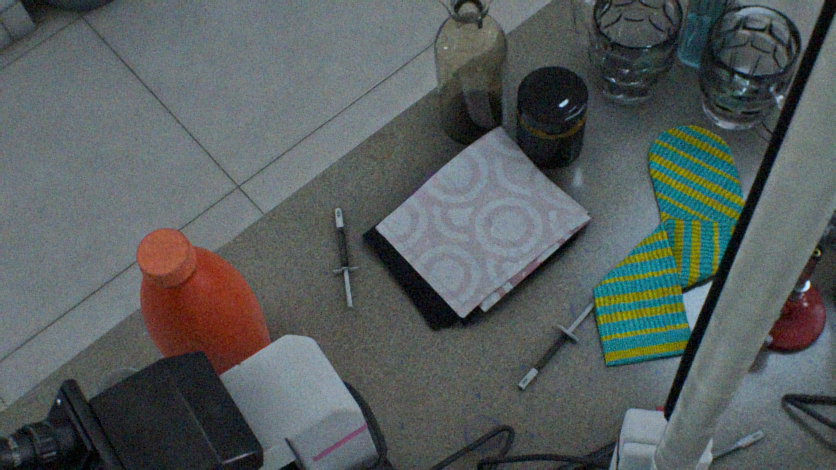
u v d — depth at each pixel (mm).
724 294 504
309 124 2293
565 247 1159
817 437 1057
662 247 1137
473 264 1145
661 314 1121
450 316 1134
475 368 1118
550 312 1139
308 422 802
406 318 1150
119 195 2254
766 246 441
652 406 1084
